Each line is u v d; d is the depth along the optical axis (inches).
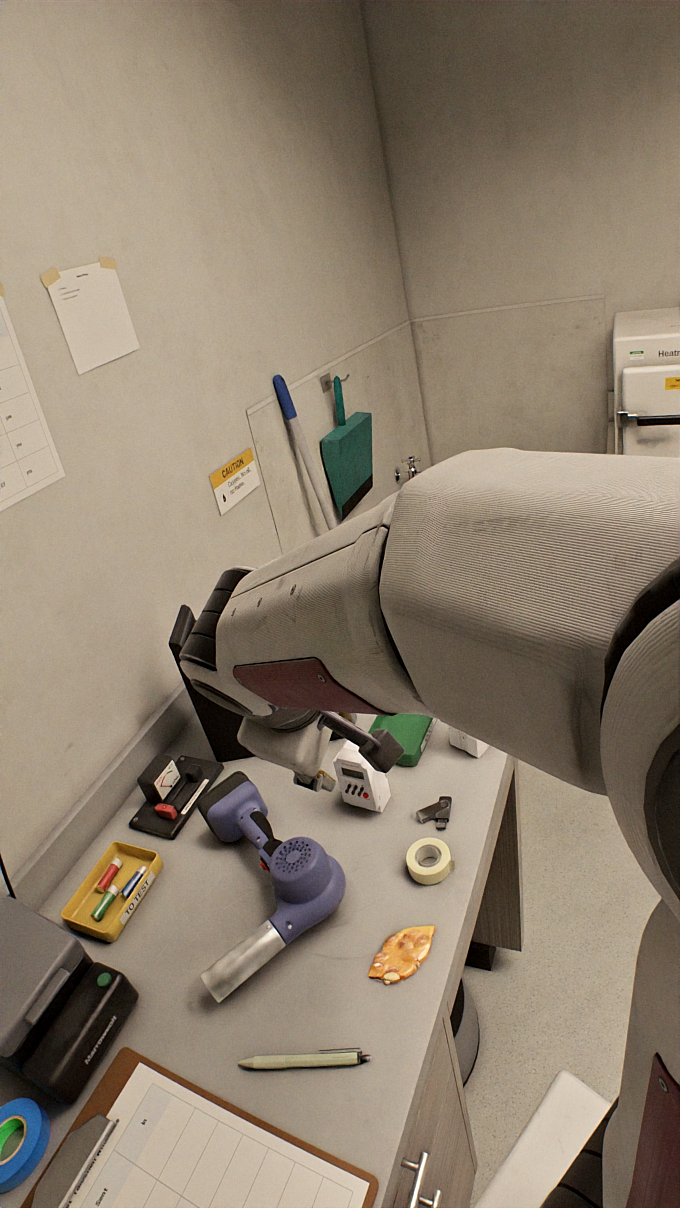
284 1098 21.52
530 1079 49.22
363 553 7.24
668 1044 5.53
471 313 81.39
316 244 58.93
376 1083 21.41
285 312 54.28
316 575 8.54
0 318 28.61
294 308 55.70
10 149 28.20
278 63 50.45
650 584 3.91
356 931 27.17
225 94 43.87
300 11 53.44
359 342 69.51
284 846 27.66
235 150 45.61
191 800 35.85
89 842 34.78
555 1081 20.72
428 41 65.75
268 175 50.21
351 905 28.40
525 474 5.88
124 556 38.05
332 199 61.62
